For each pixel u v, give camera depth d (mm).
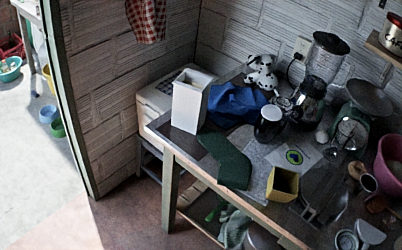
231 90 1198
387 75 974
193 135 1040
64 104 1178
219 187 929
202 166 952
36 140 2019
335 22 1026
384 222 830
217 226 1440
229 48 1496
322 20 1064
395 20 702
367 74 1041
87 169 1498
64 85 1083
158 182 1767
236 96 1215
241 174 928
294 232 804
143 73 1441
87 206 1706
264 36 1313
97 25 1044
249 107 1140
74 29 973
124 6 1090
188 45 1604
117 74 1303
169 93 1428
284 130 1101
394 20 706
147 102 1385
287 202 878
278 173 870
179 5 1342
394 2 788
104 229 1614
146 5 1059
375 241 745
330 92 1220
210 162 966
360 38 983
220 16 1421
